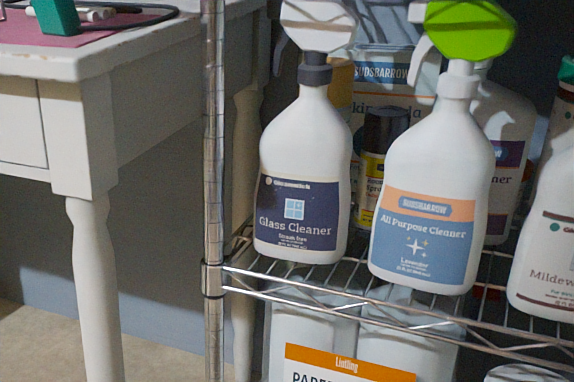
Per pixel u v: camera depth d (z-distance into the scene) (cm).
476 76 61.2
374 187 80.1
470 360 109.4
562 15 83.2
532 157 91.7
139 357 138.7
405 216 67.2
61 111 61.2
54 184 65.7
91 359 75.1
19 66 57.4
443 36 60.4
